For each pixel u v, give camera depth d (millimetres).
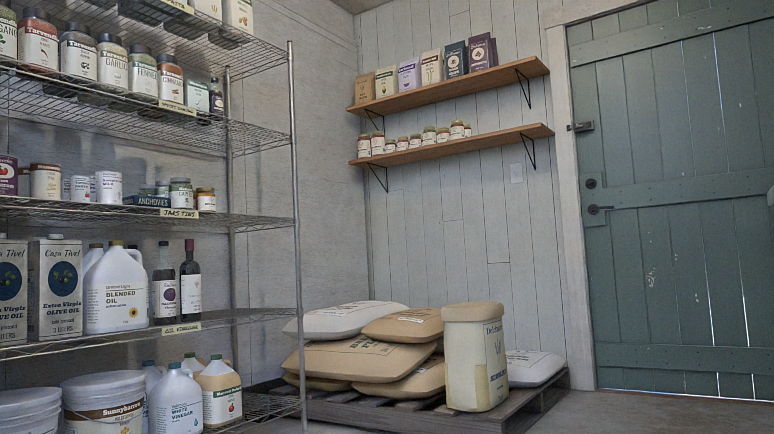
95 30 2072
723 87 2446
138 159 2176
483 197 3084
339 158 3358
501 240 3010
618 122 2699
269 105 2862
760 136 2359
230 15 2112
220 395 1895
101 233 2017
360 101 3343
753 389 2333
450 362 2029
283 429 2302
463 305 2271
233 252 2500
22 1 1856
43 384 1799
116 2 1865
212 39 2174
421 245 3308
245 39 2118
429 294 3260
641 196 2606
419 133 3352
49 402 1432
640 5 2668
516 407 2024
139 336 2108
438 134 3019
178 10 1925
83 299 1586
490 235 3049
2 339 1338
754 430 1968
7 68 1378
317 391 2470
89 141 2011
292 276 2889
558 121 2835
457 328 2016
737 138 2407
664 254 2554
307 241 3022
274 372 2709
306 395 2407
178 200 1830
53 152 1897
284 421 2427
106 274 1583
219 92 2017
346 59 3528
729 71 2436
